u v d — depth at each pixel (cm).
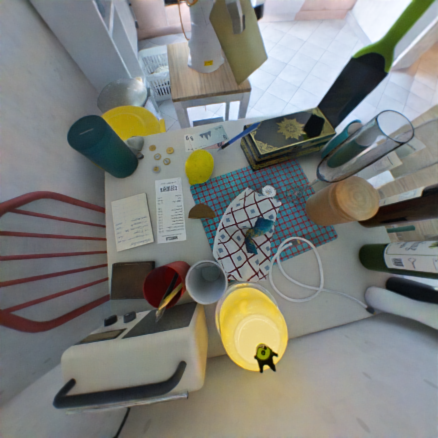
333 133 31.6
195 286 25.4
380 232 34.0
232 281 31.7
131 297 29.7
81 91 62.6
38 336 32.9
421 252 21.6
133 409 21.3
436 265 19.6
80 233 51.6
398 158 21.2
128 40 76.9
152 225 34.6
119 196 36.2
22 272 32.7
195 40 49.9
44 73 45.2
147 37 156.1
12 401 24.7
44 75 45.2
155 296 24.8
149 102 70.0
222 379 24.3
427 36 114.9
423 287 25.3
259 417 17.5
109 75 67.7
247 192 30.4
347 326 30.4
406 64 141.8
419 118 36.9
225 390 22.2
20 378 27.6
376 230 34.1
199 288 26.0
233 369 26.0
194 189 36.1
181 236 34.0
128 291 30.0
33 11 42.1
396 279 30.0
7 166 32.9
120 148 30.7
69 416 21.0
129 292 29.9
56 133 47.9
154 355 18.1
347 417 15.3
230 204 32.6
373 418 14.5
